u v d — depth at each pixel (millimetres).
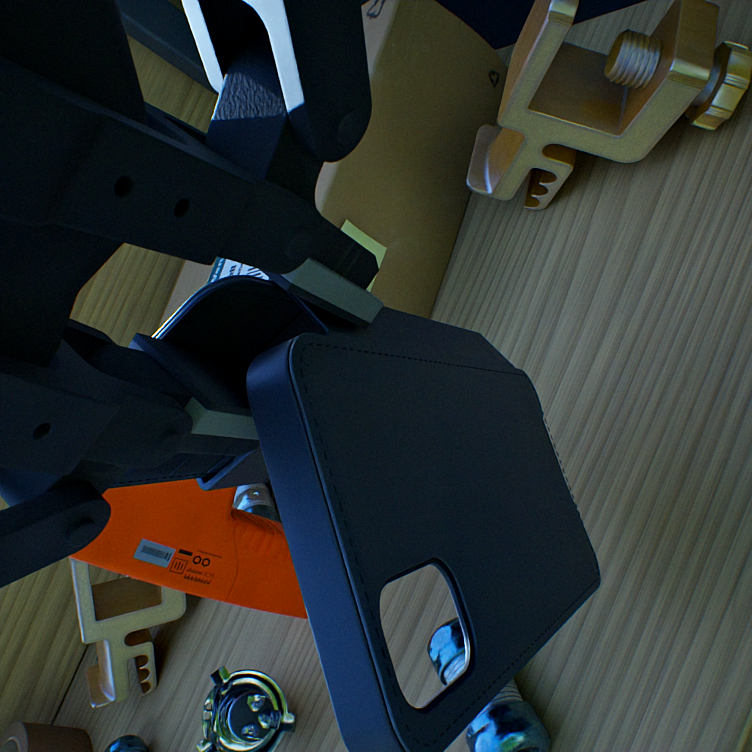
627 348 292
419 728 116
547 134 312
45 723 597
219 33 103
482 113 421
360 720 114
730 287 266
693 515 244
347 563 116
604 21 385
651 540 253
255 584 351
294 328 163
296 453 122
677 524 248
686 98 275
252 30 107
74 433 93
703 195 292
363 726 114
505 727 240
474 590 152
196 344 147
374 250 379
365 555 121
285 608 362
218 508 334
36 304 84
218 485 216
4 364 81
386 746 113
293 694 373
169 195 81
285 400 123
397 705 113
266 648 407
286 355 126
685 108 279
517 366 337
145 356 129
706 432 252
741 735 210
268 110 104
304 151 109
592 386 298
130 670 528
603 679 247
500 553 172
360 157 373
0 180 62
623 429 279
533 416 239
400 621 333
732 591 225
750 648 215
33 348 89
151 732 470
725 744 211
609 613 254
